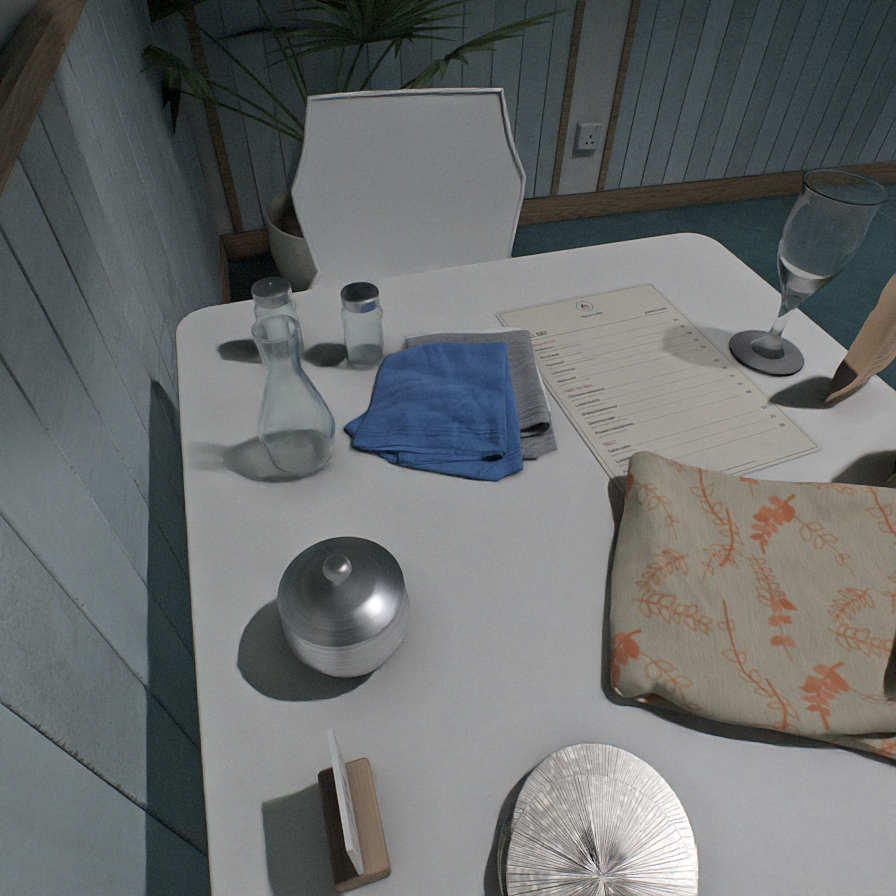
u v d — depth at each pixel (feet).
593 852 1.114
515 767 1.276
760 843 1.196
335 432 1.907
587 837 1.131
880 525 1.672
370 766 1.267
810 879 1.158
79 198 1.978
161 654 1.892
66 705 1.226
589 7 6.286
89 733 1.301
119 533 1.745
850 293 7.038
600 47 6.600
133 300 2.431
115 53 3.000
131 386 2.164
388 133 3.579
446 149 3.691
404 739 1.306
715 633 1.415
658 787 1.201
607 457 1.871
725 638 1.414
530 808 1.160
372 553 1.351
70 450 1.512
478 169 3.779
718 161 8.029
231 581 1.545
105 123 2.525
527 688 1.390
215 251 6.092
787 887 1.148
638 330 2.312
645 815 1.158
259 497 1.727
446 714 1.344
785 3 6.824
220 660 1.406
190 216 4.674
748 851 1.186
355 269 3.957
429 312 2.348
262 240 6.946
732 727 1.345
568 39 6.427
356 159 3.606
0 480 1.147
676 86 7.138
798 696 1.349
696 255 2.712
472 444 1.830
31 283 1.472
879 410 2.066
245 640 1.441
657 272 2.603
